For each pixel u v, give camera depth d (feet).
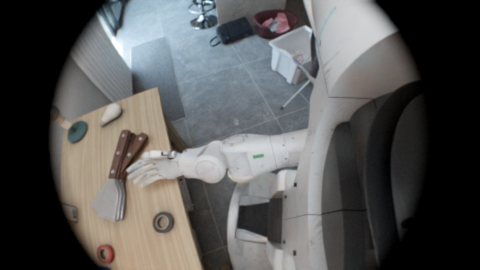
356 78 0.262
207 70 6.056
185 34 7.179
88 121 2.185
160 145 1.992
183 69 6.119
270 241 1.322
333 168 0.346
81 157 1.935
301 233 0.490
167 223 1.549
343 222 0.277
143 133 1.939
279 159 1.177
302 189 0.530
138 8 8.870
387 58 0.216
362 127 0.308
